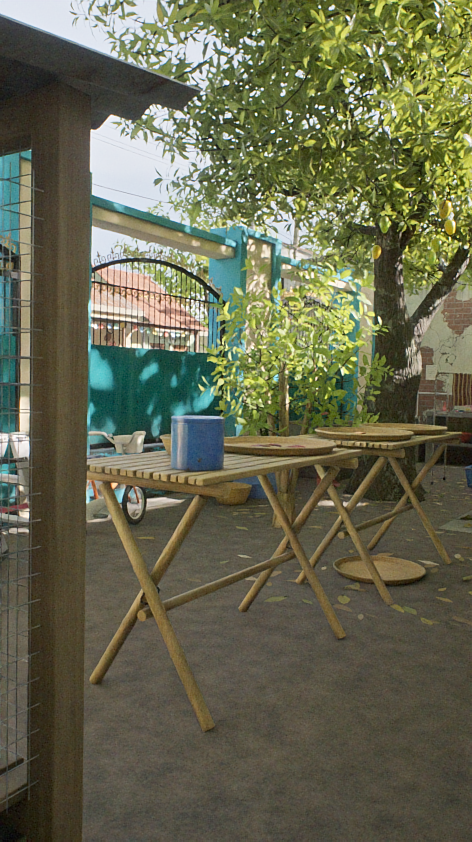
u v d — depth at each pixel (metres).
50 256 0.814
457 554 4.435
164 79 0.862
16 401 4.777
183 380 6.703
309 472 7.721
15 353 4.754
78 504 0.852
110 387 5.880
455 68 3.980
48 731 0.844
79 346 0.840
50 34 0.681
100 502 4.750
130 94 0.860
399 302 6.448
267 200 5.550
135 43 4.230
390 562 4.173
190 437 2.180
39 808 0.858
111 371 5.882
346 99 4.678
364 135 4.229
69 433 0.834
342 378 9.658
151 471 2.155
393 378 6.511
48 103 0.807
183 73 3.958
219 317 4.680
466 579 3.875
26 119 0.835
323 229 7.320
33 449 0.841
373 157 3.901
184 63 3.797
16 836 0.919
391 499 6.380
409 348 6.550
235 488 5.897
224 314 4.852
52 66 0.752
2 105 0.857
